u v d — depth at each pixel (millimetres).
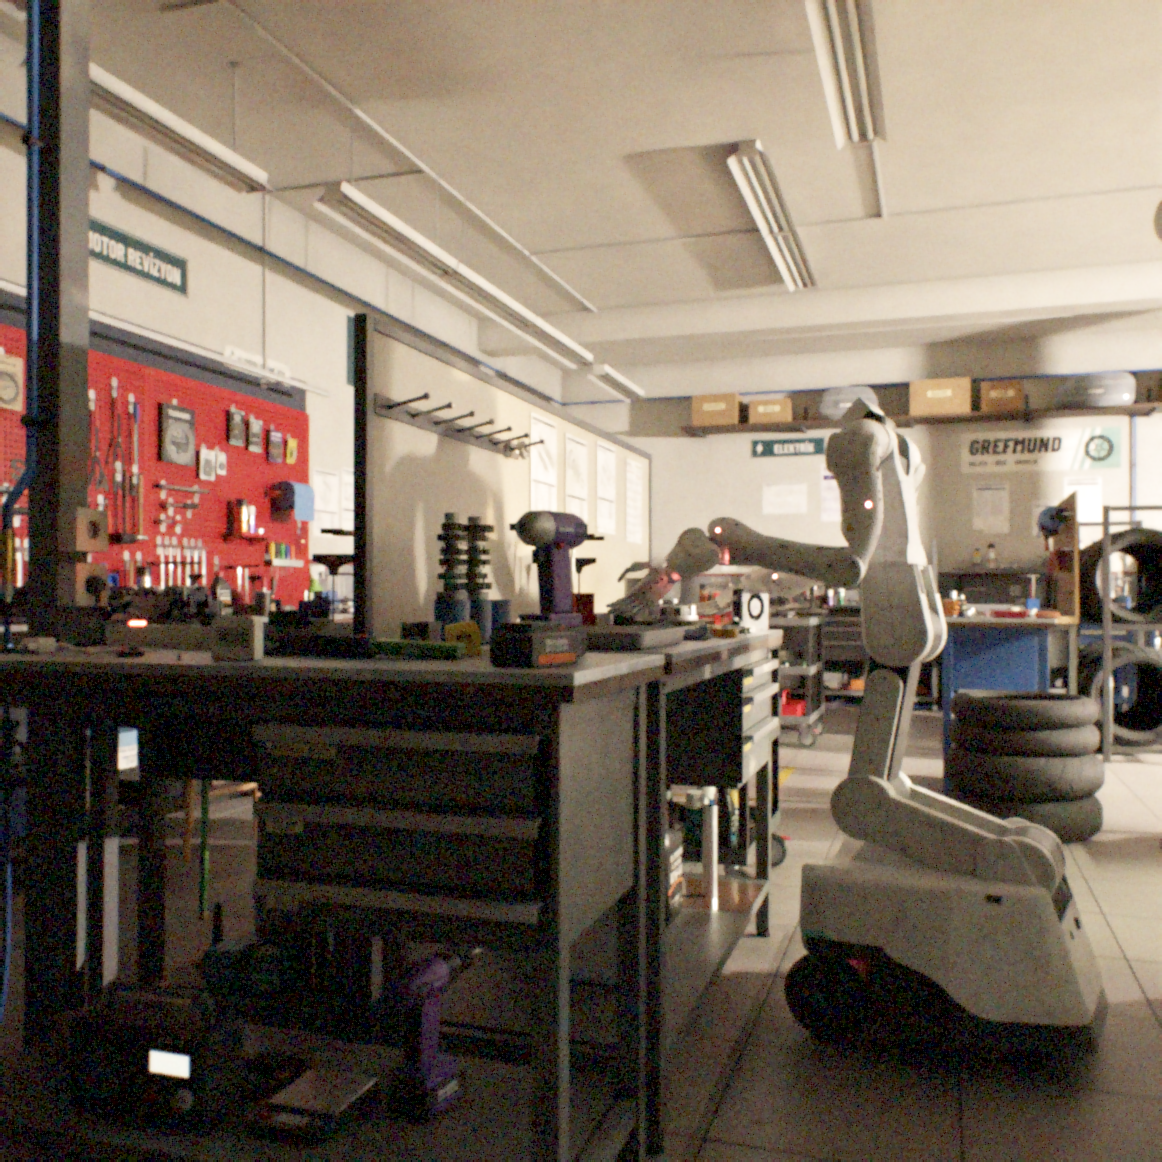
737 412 10091
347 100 5017
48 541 2149
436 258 5823
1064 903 2518
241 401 5898
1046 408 9555
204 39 4481
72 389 2175
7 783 2068
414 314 7919
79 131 2196
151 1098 1692
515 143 5491
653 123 5257
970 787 4492
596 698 1591
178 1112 1663
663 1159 1921
